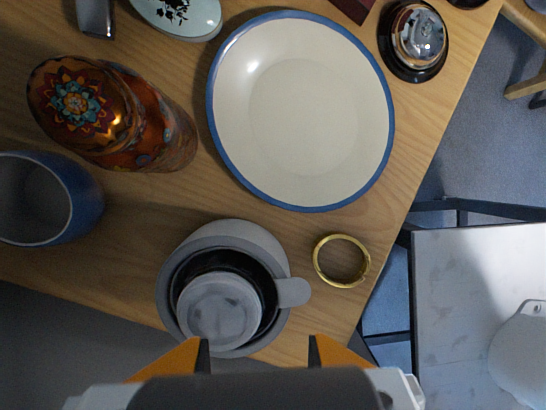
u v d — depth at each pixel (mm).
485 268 682
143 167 340
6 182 410
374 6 491
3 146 424
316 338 139
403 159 547
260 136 486
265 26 450
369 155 521
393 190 554
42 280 464
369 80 497
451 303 680
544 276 720
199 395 54
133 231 478
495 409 765
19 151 361
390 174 548
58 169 372
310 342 138
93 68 263
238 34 443
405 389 93
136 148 320
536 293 725
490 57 1446
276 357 567
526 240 691
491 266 684
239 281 349
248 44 451
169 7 408
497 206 1113
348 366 68
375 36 499
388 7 494
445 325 688
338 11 481
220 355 395
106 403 76
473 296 689
